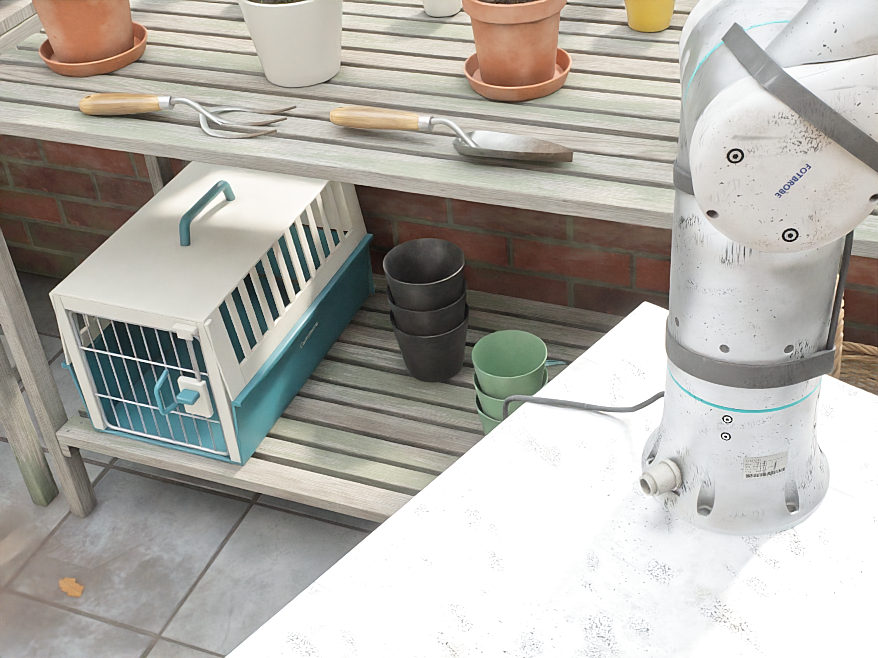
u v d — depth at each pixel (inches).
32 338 73.32
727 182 28.93
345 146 56.98
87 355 74.97
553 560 38.68
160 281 69.80
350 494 70.28
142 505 82.19
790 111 27.65
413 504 41.17
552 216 81.45
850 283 75.78
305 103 60.24
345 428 75.20
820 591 36.84
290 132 57.87
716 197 29.23
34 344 73.58
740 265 33.55
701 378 36.35
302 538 78.55
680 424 38.55
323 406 76.78
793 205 29.12
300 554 77.45
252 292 87.18
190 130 58.91
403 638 36.68
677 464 39.41
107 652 72.37
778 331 34.71
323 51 60.70
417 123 54.94
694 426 37.96
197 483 83.47
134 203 96.26
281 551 77.78
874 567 37.41
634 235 79.83
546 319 82.29
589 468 41.88
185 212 75.82
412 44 64.90
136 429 76.06
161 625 73.71
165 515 81.25
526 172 53.10
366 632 36.97
